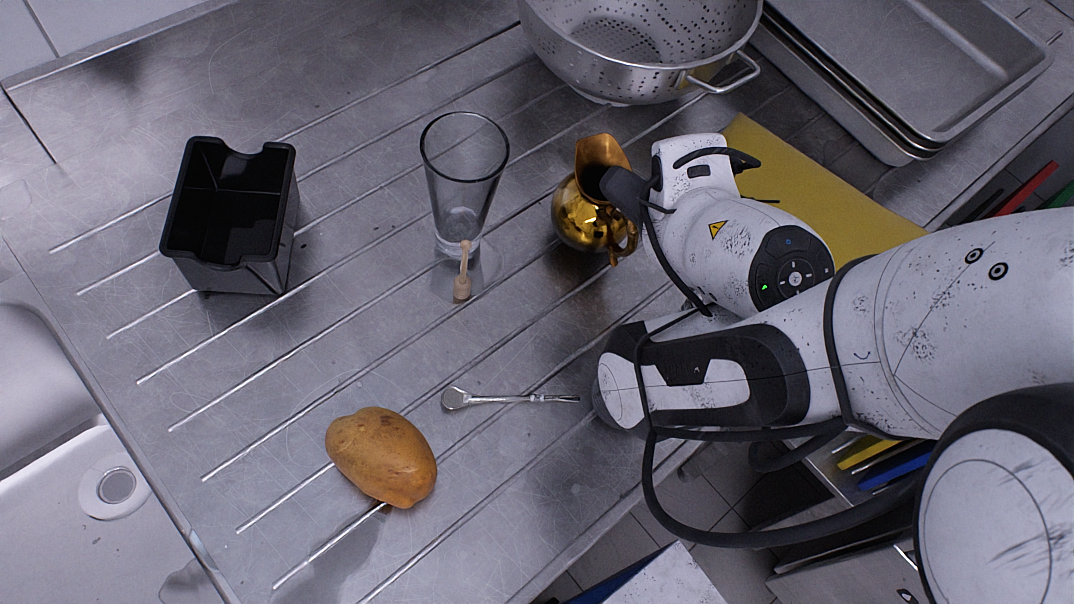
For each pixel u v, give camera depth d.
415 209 0.909
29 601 0.958
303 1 0.932
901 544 1.088
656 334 0.567
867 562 1.183
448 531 0.735
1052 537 0.193
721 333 0.450
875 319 0.361
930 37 1.148
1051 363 0.275
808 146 1.055
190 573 0.999
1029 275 0.284
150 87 0.875
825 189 1.009
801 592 1.416
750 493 1.743
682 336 0.568
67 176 0.860
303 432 0.762
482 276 0.878
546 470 0.781
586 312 0.876
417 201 0.914
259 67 0.964
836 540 1.350
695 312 0.585
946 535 0.223
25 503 1.010
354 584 0.703
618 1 1.139
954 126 0.969
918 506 0.250
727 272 0.530
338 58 1.003
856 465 1.271
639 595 0.791
